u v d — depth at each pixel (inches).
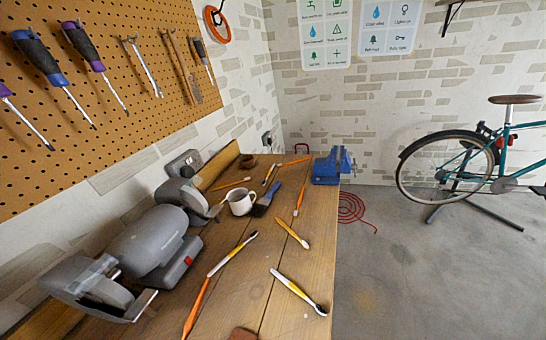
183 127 30.75
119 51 21.81
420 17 54.15
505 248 57.61
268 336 16.78
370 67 63.02
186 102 31.19
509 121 49.27
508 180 56.62
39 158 16.31
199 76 33.78
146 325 18.27
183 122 30.72
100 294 15.27
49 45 16.67
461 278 51.67
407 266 55.58
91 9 19.33
